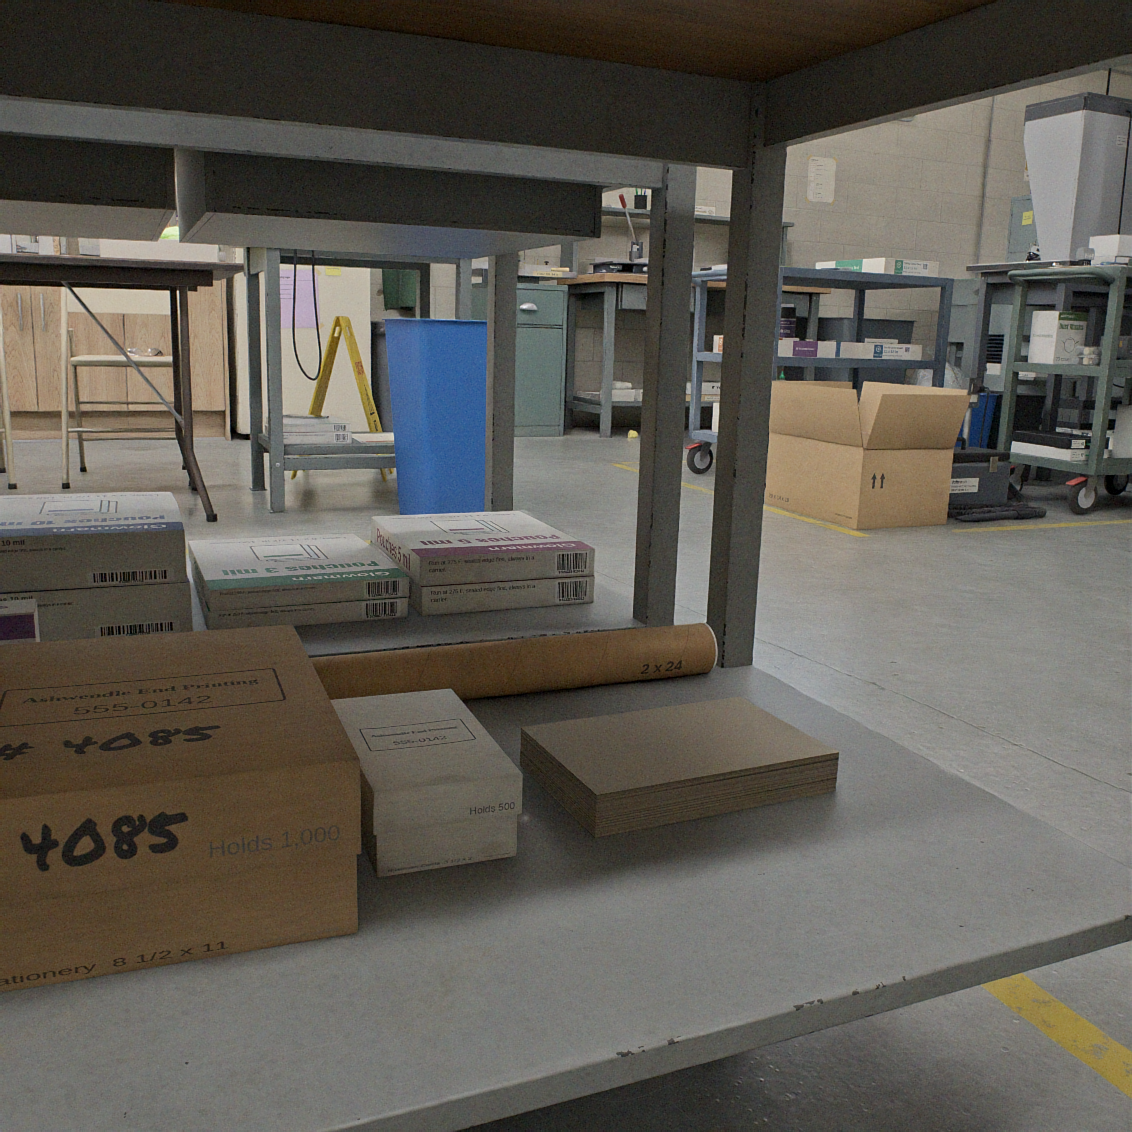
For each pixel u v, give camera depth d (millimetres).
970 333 6941
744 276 1066
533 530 1504
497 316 1764
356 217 1191
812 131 966
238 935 597
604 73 972
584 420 6595
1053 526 3459
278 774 584
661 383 1250
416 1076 505
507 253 1615
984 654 1996
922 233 7311
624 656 1063
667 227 1213
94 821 552
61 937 560
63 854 549
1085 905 677
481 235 1322
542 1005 562
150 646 795
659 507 1283
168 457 4530
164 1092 487
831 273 3961
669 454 1274
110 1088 488
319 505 3429
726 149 1036
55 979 563
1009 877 712
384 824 679
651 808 768
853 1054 860
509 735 939
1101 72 7650
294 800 590
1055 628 2196
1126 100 4356
